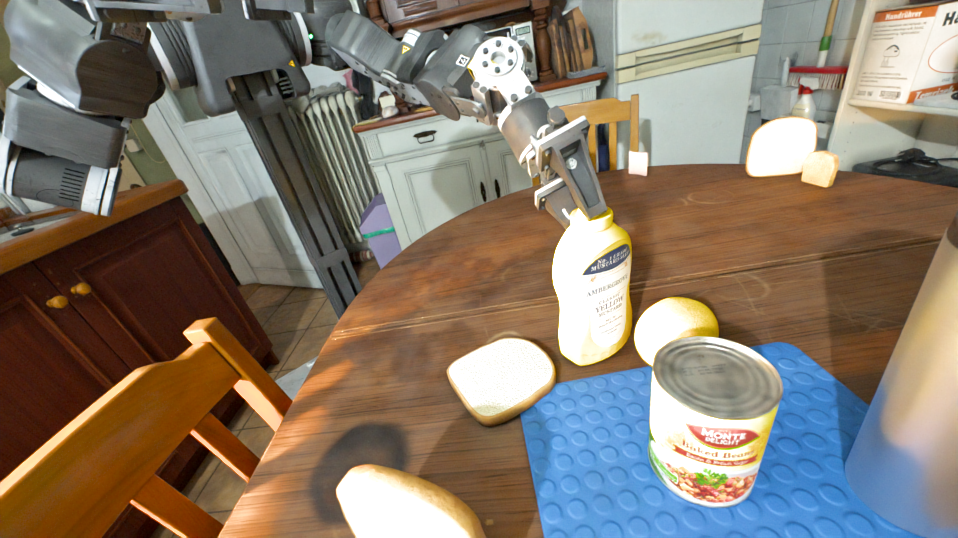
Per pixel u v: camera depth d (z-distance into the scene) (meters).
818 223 0.576
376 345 0.533
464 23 2.037
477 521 0.220
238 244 2.550
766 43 1.860
